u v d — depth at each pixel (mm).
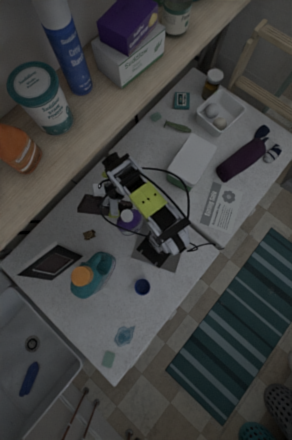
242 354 1661
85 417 1463
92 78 587
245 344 1677
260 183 953
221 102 1030
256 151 898
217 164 977
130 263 882
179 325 1721
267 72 1161
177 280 864
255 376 1627
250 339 1685
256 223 1901
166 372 1646
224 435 1549
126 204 792
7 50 473
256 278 1789
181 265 877
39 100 421
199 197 942
